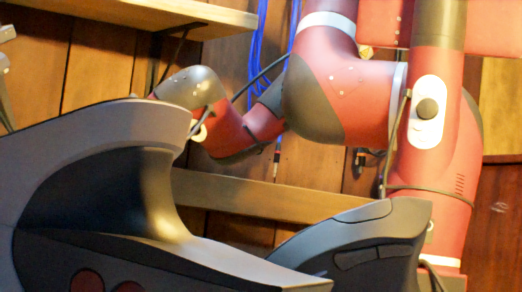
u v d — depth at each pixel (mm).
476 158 1983
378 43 2044
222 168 2877
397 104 2022
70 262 403
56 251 404
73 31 2731
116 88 2771
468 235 2999
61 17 2721
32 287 406
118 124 405
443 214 1924
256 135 2380
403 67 2054
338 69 2066
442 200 1927
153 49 2805
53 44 2712
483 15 2010
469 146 1976
